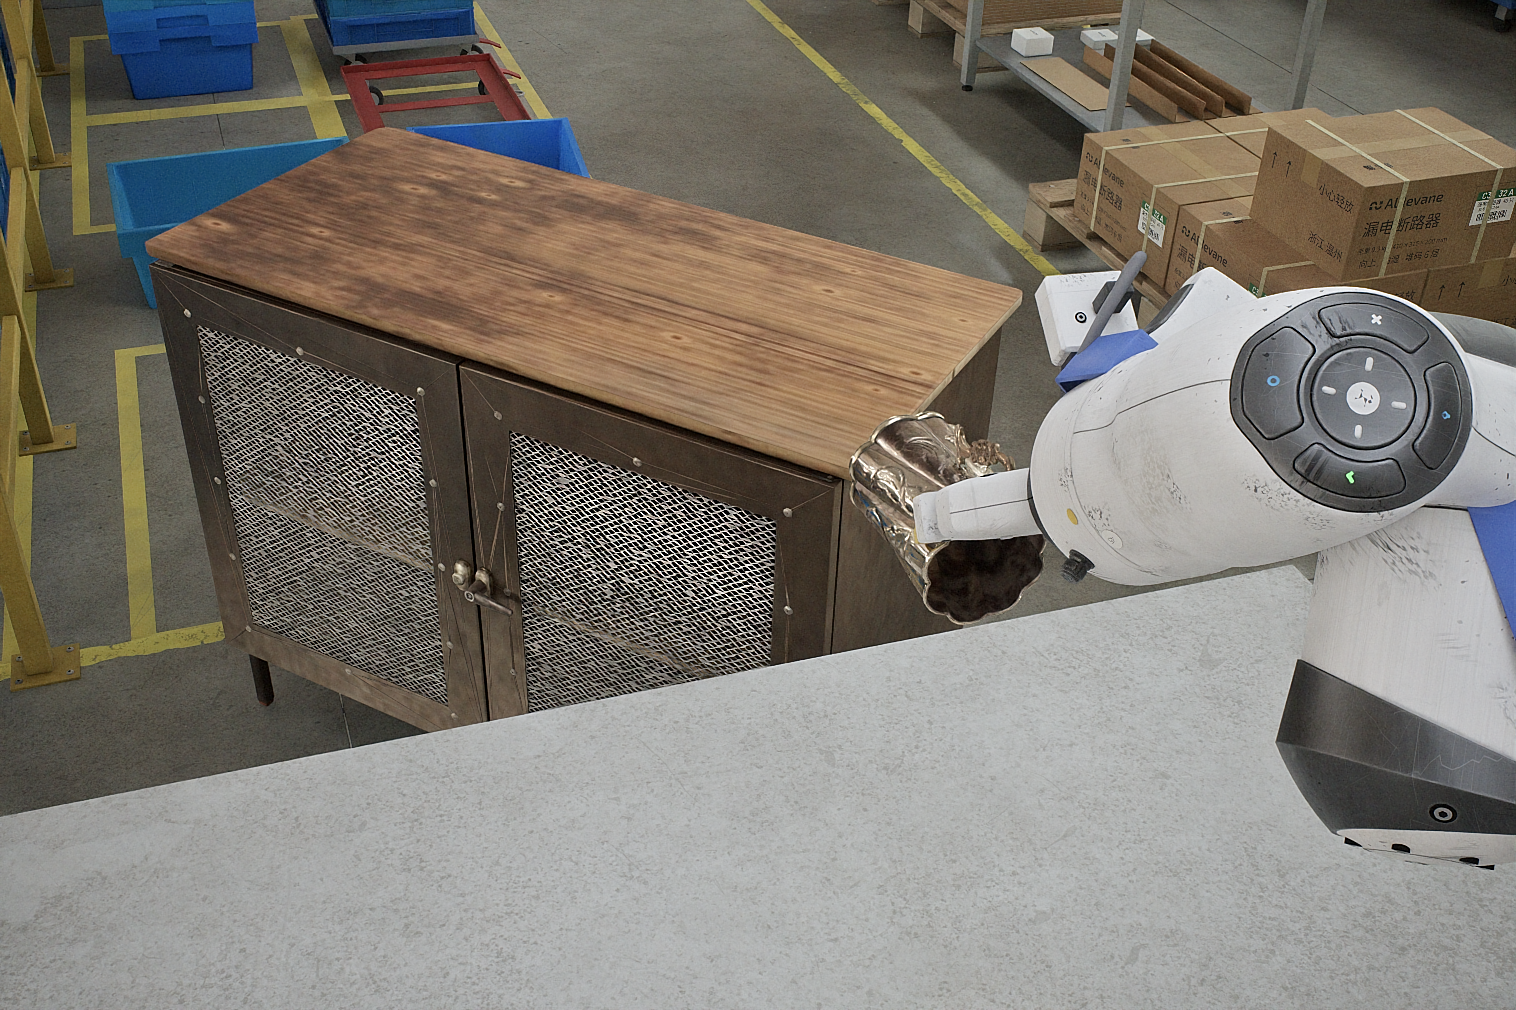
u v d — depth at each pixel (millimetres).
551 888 1172
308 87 4786
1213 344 511
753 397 1828
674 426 1812
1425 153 3178
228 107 4639
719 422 1782
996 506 695
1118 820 1244
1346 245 3112
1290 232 3267
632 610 2107
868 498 901
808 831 1226
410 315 1965
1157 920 1164
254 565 2327
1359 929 1162
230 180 3882
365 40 4762
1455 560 527
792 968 1119
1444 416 486
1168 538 558
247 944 1123
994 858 1209
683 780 1267
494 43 4931
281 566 2295
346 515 2162
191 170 3839
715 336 1943
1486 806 509
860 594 1906
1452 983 1124
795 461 1743
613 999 1093
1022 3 5004
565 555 2202
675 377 1860
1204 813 1253
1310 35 4211
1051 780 1278
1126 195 3621
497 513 2007
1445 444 485
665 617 1954
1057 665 1395
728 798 1252
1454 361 491
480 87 4701
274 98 4706
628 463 1852
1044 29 5039
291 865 1184
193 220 2167
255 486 2230
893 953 1132
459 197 2250
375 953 1120
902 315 2000
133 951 1115
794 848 1211
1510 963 1140
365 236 2141
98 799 1233
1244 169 3599
